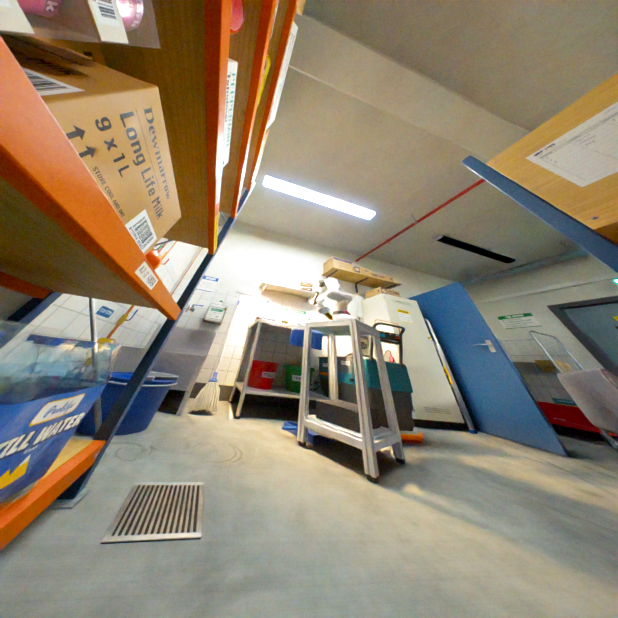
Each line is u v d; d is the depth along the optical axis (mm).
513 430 1573
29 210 239
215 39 320
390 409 1007
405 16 1187
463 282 3682
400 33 1247
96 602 277
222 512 466
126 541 366
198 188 655
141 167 278
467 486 747
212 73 359
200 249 2570
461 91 1457
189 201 716
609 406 1083
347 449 951
